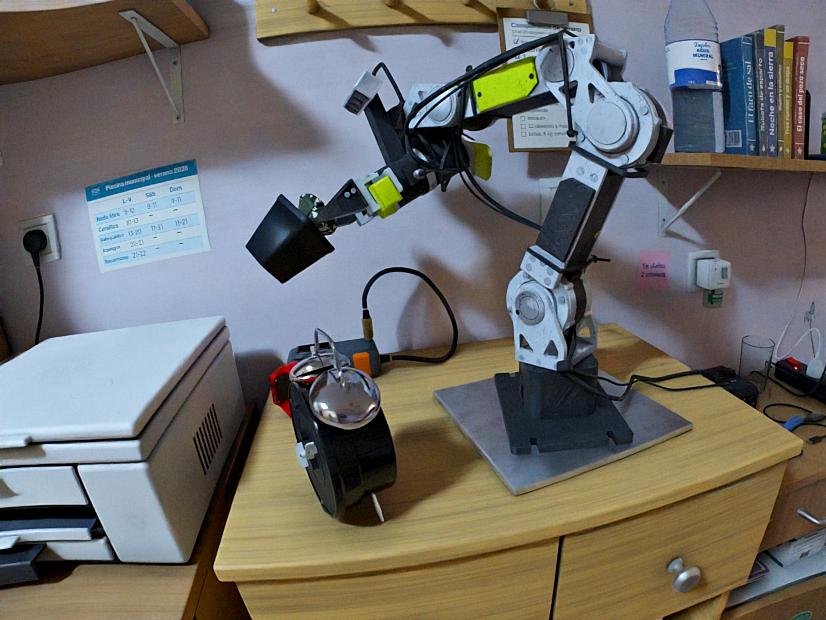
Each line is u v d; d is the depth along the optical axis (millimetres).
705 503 397
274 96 653
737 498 405
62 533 357
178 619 330
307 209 506
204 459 496
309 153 685
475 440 481
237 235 702
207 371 563
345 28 628
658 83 724
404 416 561
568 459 429
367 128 687
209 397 550
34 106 585
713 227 815
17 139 594
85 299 687
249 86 642
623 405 514
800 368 779
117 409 371
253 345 752
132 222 667
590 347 500
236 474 587
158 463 379
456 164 544
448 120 486
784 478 547
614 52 375
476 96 459
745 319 886
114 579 367
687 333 869
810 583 665
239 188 683
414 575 362
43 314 679
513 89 425
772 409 727
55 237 642
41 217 627
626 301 828
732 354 905
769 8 706
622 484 392
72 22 429
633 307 833
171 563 398
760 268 859
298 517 391
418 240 745
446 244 753
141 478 359
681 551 412
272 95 652
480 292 783
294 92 656
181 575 383
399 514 389
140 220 669
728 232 823
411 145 527
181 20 509
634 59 707
